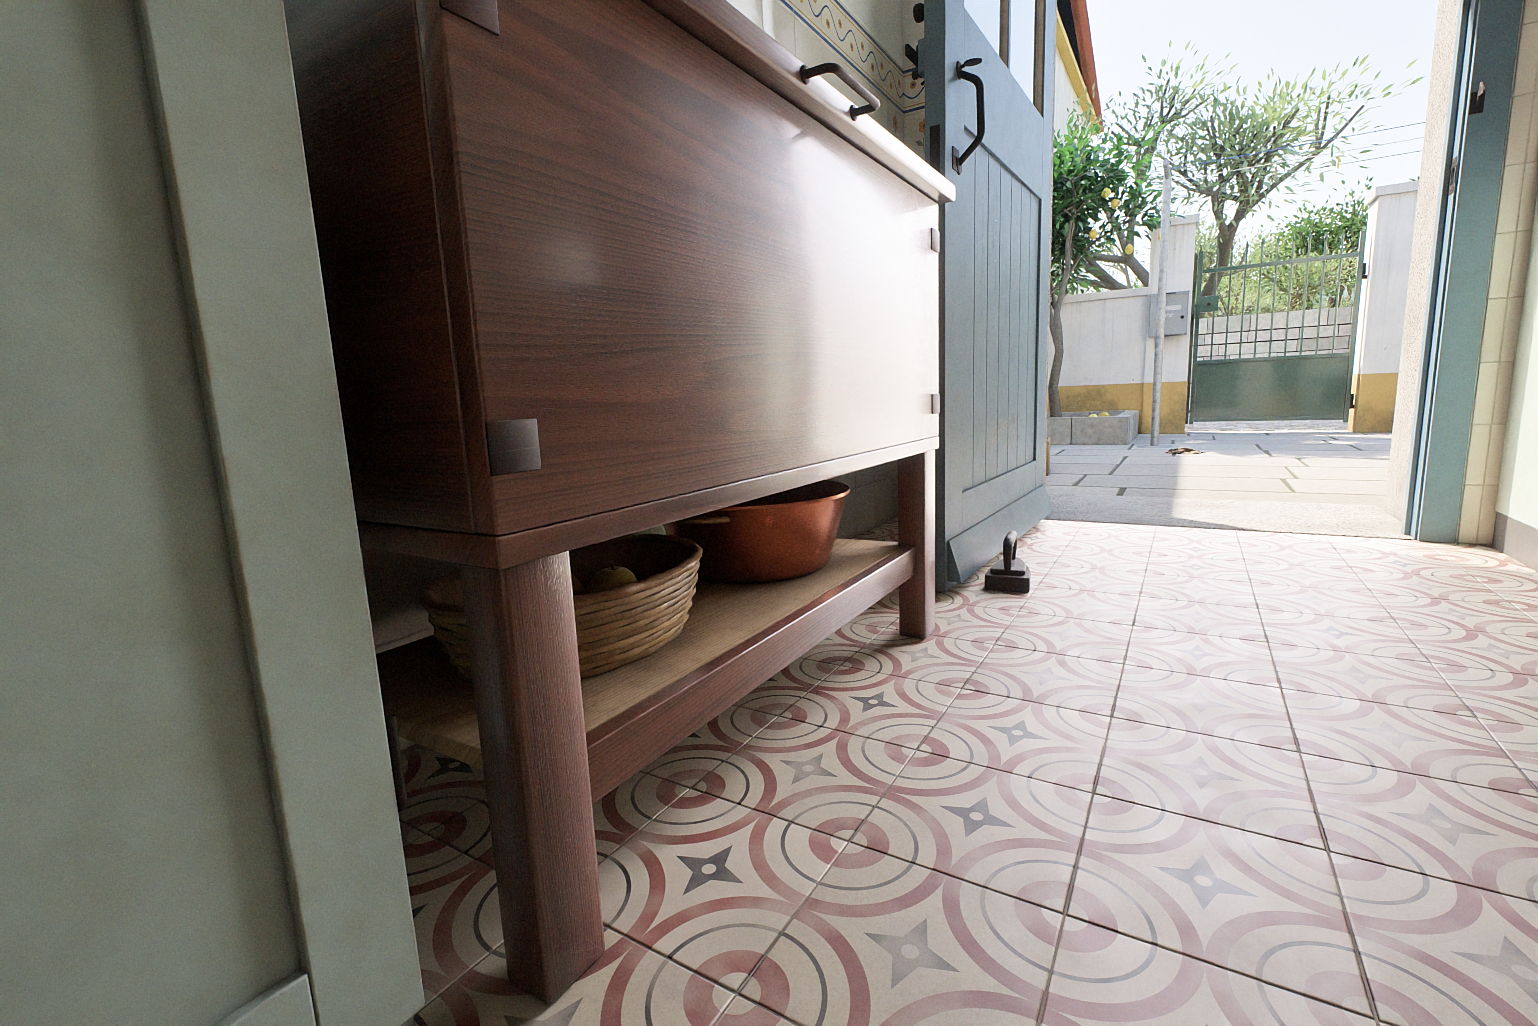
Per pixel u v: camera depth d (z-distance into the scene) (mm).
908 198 1027
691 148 587
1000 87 1595
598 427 511
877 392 962
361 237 466
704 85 598
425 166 418
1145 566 1633
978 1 2107
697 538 992
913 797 747
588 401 501
